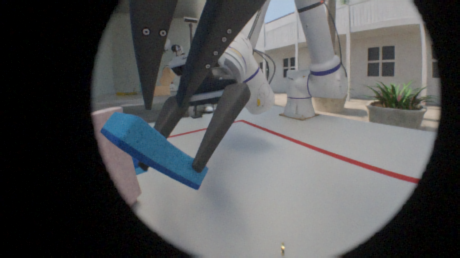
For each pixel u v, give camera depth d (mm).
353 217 242
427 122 2873
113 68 4208
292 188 336
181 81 119
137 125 103
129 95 1848
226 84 248
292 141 595
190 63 108
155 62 85
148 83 90
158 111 5059
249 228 237
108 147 204
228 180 370
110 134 102
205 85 252
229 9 90
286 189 334
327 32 662
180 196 307
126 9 3989
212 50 103
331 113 4219
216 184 354
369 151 479
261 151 521
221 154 505
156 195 301
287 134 670
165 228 219
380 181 328
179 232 217
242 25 104
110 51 3768
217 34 97
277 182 360
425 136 532
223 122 184
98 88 2422
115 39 4142
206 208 279
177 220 243
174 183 350
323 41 671
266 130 727
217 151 527
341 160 441
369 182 331
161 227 219
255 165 437
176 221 240
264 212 271
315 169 406
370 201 273
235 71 303
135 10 61
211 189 336
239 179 374
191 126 815
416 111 2038
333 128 725
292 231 228
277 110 1160
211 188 339
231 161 461
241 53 335
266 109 447
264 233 227
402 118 2185
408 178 314
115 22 4043
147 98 97
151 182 345
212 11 90
